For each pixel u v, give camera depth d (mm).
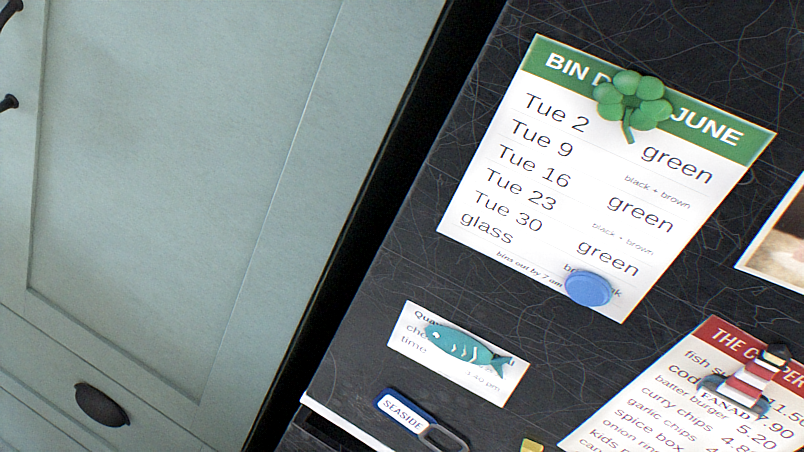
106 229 1272
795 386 656
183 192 1132
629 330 711
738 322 654
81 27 1070
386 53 841
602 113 617
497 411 844
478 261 758
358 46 855
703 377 696
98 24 1050
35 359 1624
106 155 1178
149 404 1469
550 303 740
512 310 767
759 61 550
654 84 587
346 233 1034
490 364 808
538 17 612
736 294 643
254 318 1179
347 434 1064
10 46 1152
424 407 899
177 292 1259
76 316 1455
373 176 969
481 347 803
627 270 682
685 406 721
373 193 1053
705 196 615
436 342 828
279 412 1603
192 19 964
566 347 756
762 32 540
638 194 642
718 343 672
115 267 1312
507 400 829
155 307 1311
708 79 572
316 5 866
